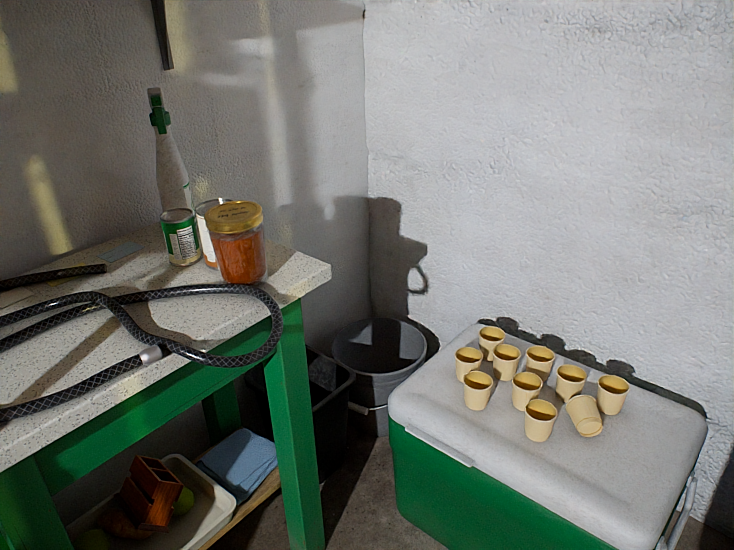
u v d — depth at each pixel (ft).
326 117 4.850
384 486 4.993
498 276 4.934
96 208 3.583
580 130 3.981
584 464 3.576
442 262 5.285
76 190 3.455
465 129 4.575
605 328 4.467
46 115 3.203
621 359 4.496
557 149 4.153
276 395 3.608
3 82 2.997
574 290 4.519
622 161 3.886
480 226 4.853
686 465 3.562
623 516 3.241
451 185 4.888
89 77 3.312
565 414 3.948
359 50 4.903
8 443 2.154
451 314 5.473
